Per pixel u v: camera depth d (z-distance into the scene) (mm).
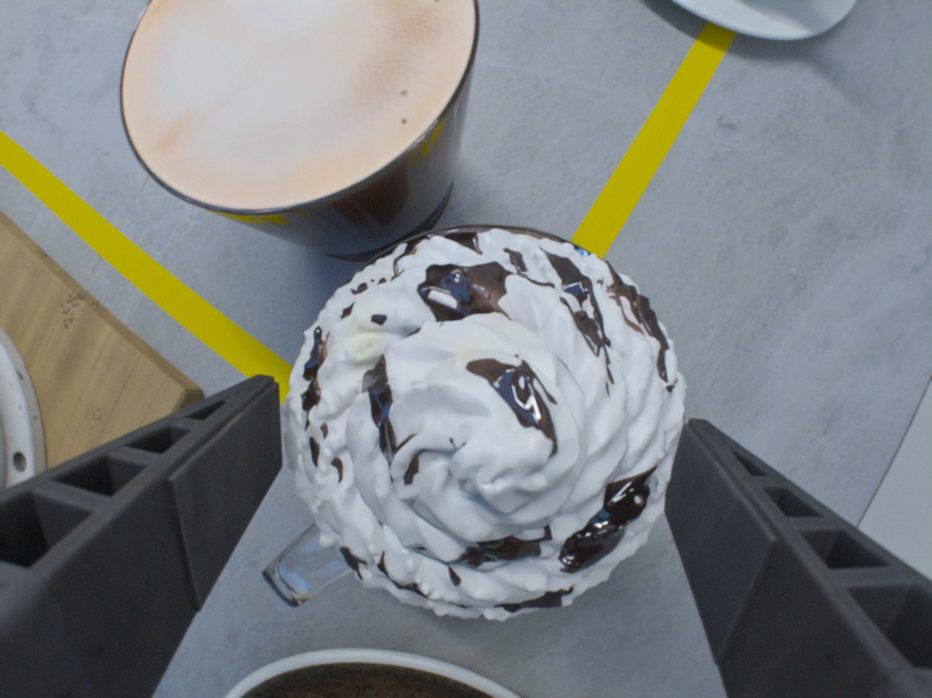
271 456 106
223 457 83
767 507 71
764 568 66
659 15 211
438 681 181
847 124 207
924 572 154
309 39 104
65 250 213
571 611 202
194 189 103
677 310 206
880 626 54
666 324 206
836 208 206
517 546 93
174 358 210
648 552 203
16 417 183
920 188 205
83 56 217
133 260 211
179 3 105
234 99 104
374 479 93
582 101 210
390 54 103
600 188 208
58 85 217
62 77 217
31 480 57
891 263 204
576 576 103
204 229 211
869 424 202
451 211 209
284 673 180
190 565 72
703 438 96
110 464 69
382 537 100
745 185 207
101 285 212
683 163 208
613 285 111
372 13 104
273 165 103
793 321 205
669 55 210
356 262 209
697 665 200
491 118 210
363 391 96
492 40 212
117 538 55
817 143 207
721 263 206
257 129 104
